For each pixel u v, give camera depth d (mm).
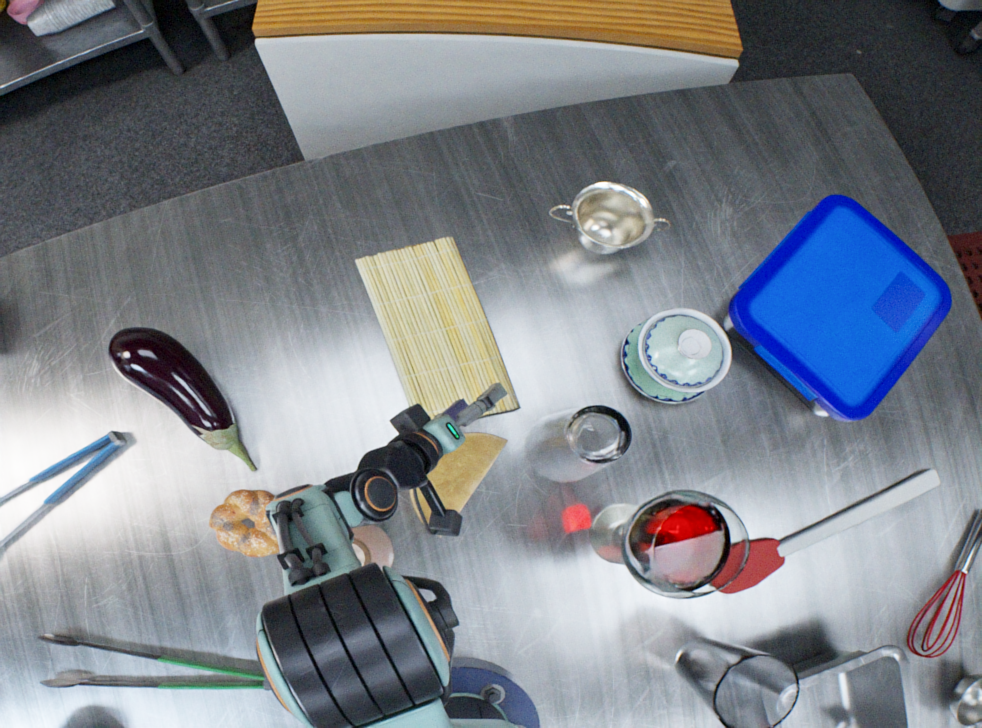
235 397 773
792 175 595
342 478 493
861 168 565
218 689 733
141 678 783
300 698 226
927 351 539
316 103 1075
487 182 704
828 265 526
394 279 721
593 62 794
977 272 1107
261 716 738
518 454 680
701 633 608
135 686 764
